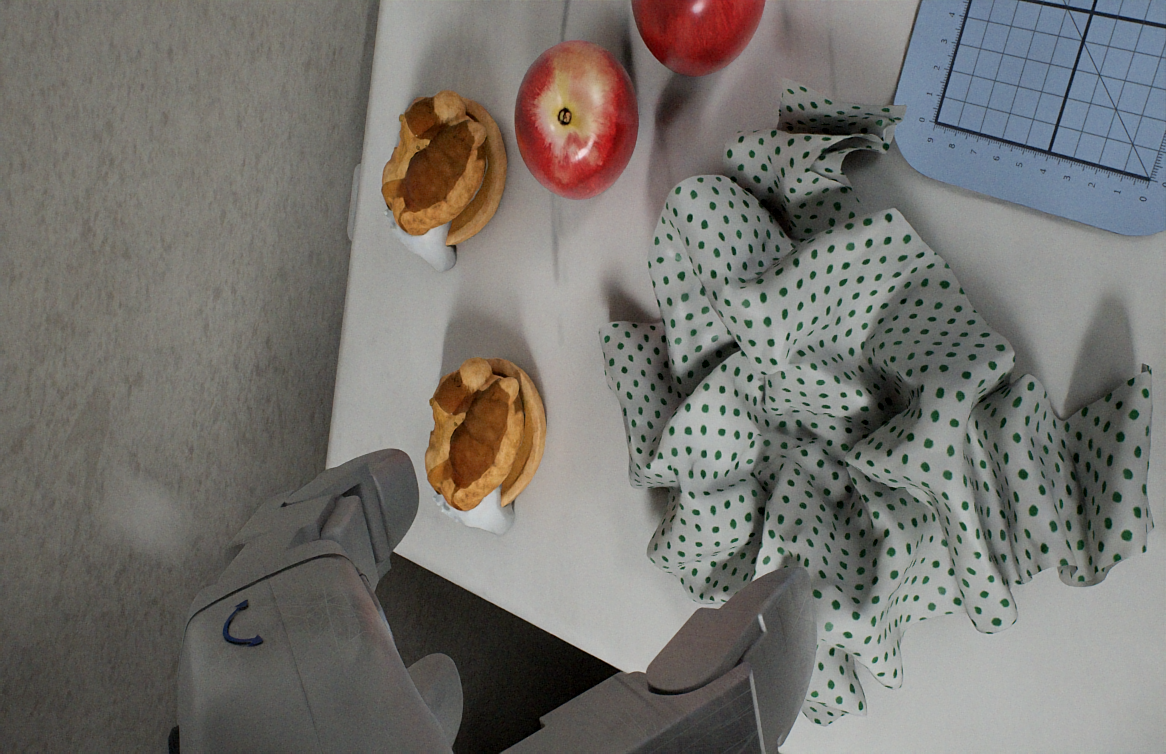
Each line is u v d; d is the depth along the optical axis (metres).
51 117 0.478
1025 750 0.394
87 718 0.568
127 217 0.526
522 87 0.445
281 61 0.600
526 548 0.531
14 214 0.471
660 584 0.485
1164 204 0.358
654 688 0.158
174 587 0.607
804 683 0.188
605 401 0.499
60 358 0.508
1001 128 0.388
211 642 0.146
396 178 0.508
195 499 0.608
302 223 0.643
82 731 0.566
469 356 0.549
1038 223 0.385
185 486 0.599
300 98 0.620
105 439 0.541
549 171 0.444
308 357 0.673
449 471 0.493
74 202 0.498
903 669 0.420
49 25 0.468
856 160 0.424
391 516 0.243
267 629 0.145
